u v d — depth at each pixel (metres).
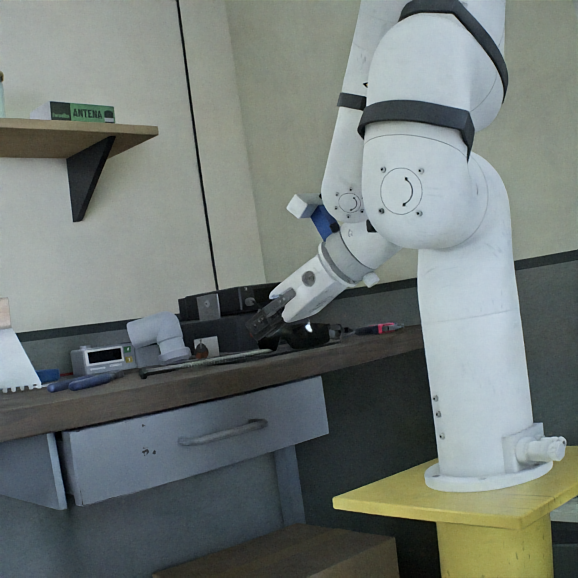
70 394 0.976
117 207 1.700
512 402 0.654
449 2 0.610
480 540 0.640
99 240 1.655
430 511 0.613
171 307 1.762
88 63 1.699
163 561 1.631
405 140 0.611
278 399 1.141
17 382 1.182
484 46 0.631
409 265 1.653
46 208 1.575
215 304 1.637
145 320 1.382
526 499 0.582
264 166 1.960
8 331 1.186
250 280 1.943
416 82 0.604
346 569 1.377
